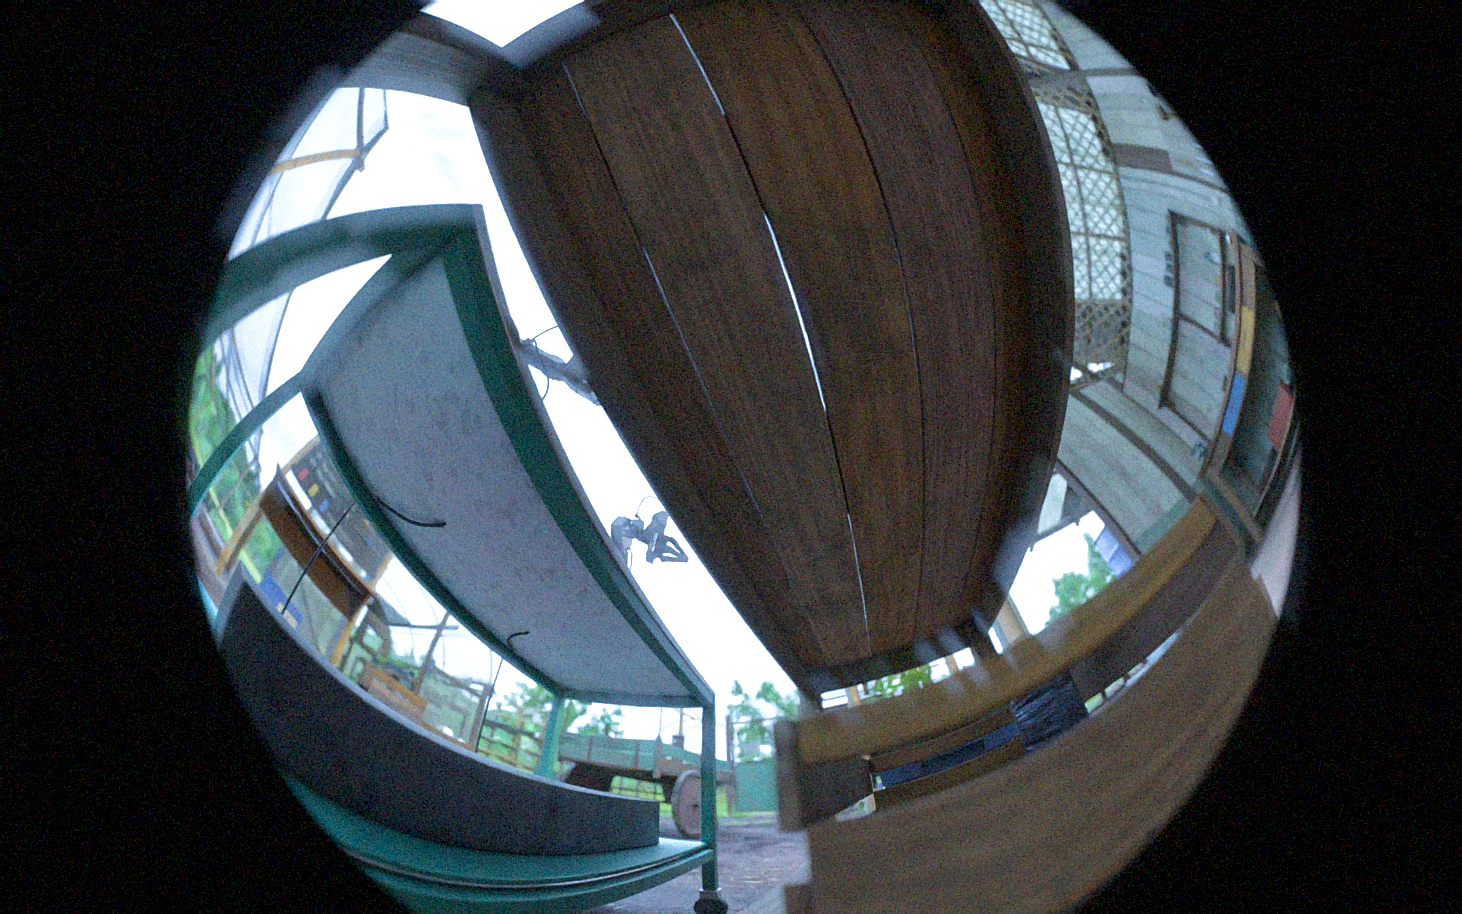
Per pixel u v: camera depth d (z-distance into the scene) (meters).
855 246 0.350
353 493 0.298
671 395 0.460
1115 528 1.254
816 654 0.953
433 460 0.306
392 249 0.108
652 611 0.483
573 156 0.263
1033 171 0.213
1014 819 0.050
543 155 0.253
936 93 0.204
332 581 0.967
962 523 0.639
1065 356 0.333
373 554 1.389
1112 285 2.202
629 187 0.299
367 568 1.301
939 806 0.074
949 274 0.363
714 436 0.500
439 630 2.712
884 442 0.516
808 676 1.007
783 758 0.120
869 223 0.332
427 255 0.166
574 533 0.337
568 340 0.323
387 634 4.076
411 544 0.399
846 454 0.526
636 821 0.331
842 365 0.443
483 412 0.278
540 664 0.643
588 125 0.242
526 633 0.533
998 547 0.696
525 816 0.164
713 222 0.333
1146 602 0.078
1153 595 0.076
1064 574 28.772
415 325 0.215
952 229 0.325
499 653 0.568
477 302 0.196
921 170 0.282
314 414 0.214
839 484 0.561
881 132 0.257
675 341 0.417
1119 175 0.735
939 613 0.871
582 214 0.311
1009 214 0.297
